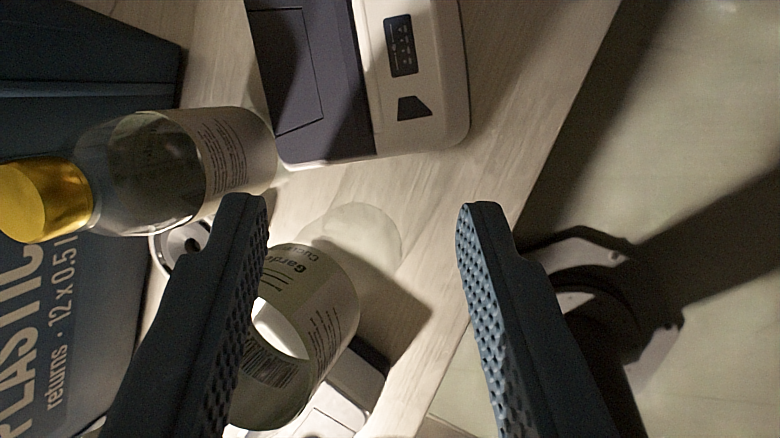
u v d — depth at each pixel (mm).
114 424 71
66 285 303
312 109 248
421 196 304
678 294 1115
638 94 1026
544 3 255
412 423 354
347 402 295
